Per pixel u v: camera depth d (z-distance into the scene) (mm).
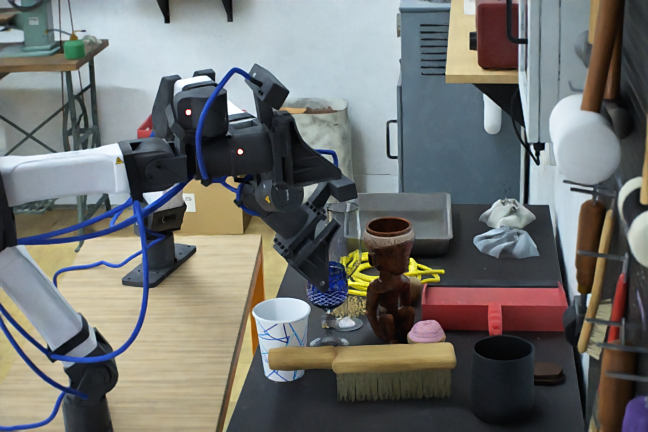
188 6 4897
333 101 4890
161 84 2020
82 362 1582
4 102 5145
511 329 2015
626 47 1177
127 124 5109
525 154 4086
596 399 1213
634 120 1125
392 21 4814
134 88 5049
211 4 4882
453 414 1760
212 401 1816
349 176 4828
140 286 2239
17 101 5136
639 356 1073
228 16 4850
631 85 1143
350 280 2231
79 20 4975
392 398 1805
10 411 1800
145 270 1532
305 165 1662
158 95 2041
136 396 1838
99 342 1697
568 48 1714
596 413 1206
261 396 1837
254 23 4888
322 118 4669
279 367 1808
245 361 3806
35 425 1734
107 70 5036
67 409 1685
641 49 1071
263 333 1855
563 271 2375
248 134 1631
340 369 1793
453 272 2263
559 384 1830
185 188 4828
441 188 3812
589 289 1396
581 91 1646
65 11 4968
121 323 2091
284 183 1627
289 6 4846
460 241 2409
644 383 1036
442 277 2243
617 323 1072
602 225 1364
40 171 1556
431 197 2567
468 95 3697
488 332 2015
